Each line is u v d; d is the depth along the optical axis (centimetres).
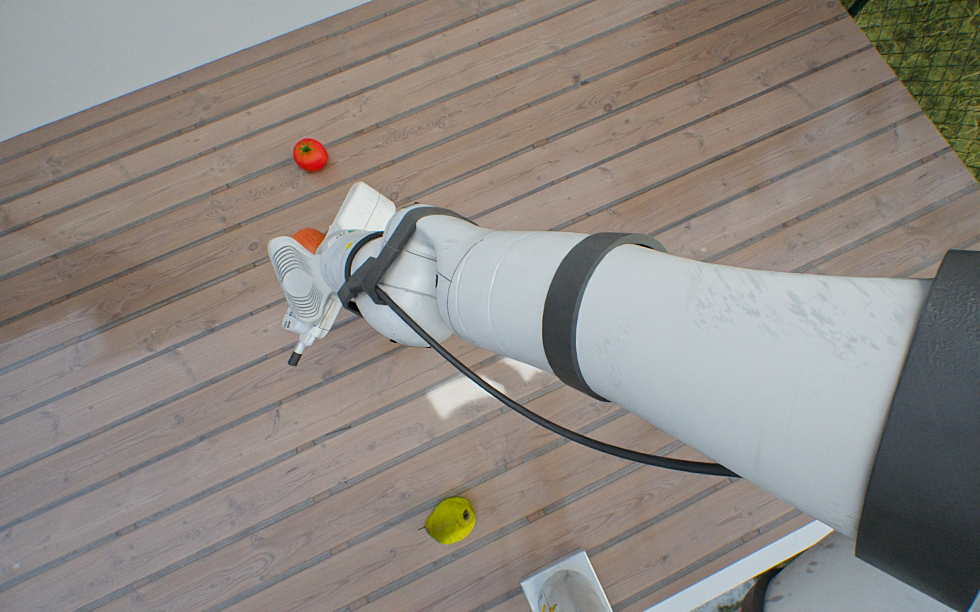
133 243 70.1
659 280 11.7
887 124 73.4
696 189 71.2
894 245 68.9
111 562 60.2
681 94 75.0
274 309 67.6
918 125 73.3
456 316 20.5
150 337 66.8
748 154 72.5
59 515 61.5
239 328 67.0
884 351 7.4
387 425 63.7
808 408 8.5
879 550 8.4
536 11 78.8
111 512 61.6
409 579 59.4
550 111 74.5
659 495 61.4
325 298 39.3
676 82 75.5
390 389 64.8
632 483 61.8
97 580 59.7
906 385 7.1
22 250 70.0
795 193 70.9
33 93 69.3
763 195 70.9
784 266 68.3
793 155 72.4
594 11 78.7
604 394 14.6
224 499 61.8
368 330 66.7
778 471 9.6
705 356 10.2
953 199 70.5
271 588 59.3
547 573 57.8
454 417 63.9
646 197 71.0
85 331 67.1
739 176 71.6
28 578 59.9
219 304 67.8
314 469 62.5
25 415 64.5
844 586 14.7
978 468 6.5
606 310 13.0
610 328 12.8
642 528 60.5
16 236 70.5
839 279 8.3
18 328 67.3
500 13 78.8
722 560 59.6
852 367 7.8
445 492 61.7
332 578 59.5
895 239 69.1
